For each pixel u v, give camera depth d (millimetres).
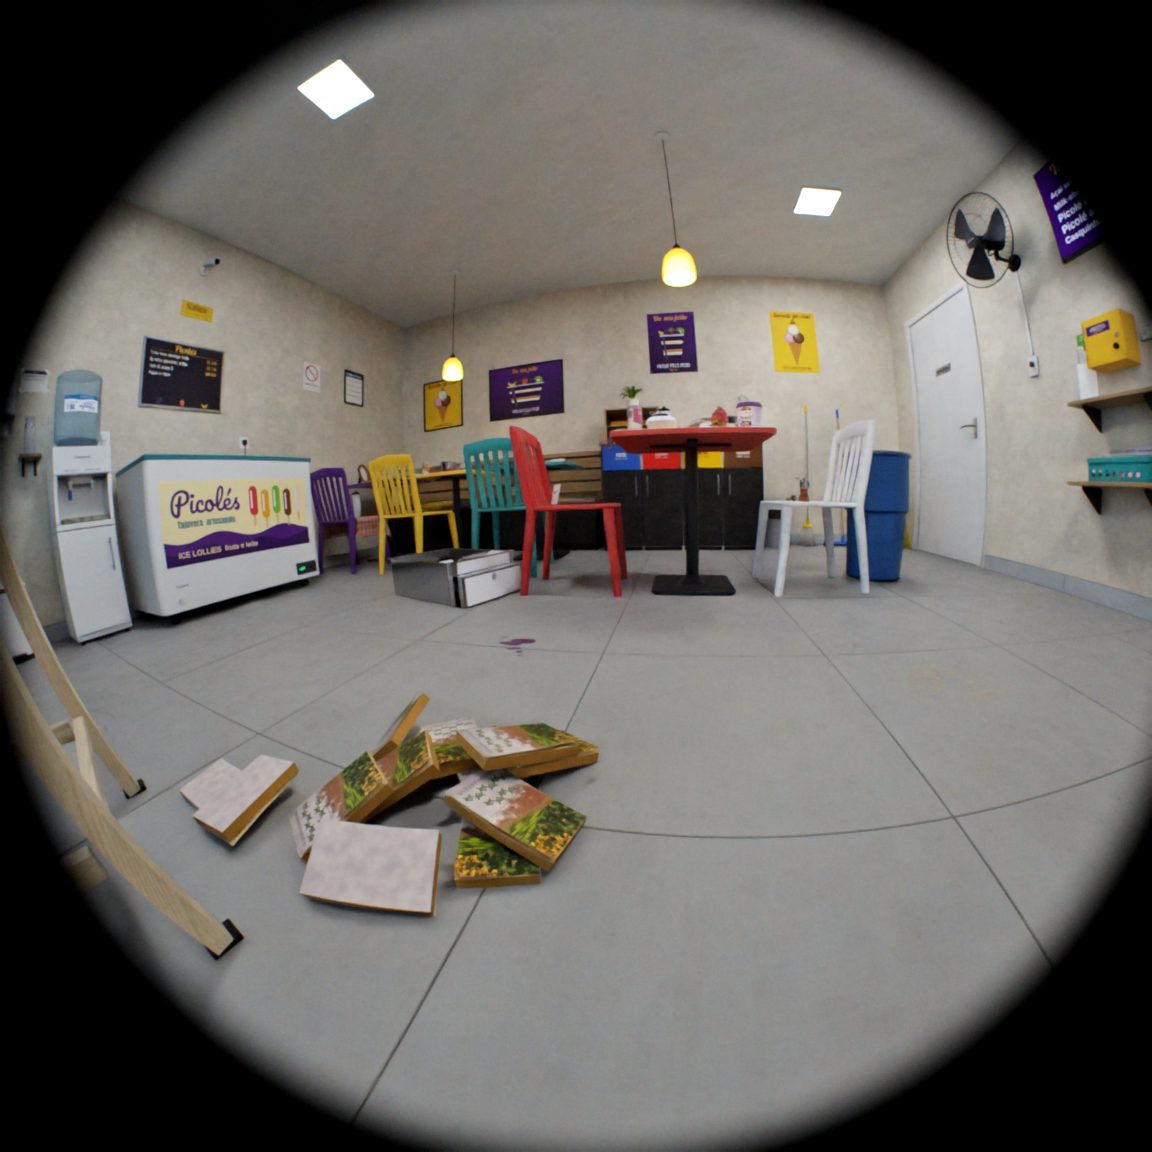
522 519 3520
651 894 370
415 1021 201
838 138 1241
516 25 725
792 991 222
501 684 954
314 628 1392
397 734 589
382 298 3095
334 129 1080
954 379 2079
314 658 1084
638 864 418
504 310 3600
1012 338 1401
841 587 1757
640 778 592
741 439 1633
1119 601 885
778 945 277
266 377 2277
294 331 2443
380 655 1134
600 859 429
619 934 318
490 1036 199
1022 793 356
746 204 2036
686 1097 141
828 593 1663
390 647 1205
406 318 3626
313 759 595
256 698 792
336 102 900
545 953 295
